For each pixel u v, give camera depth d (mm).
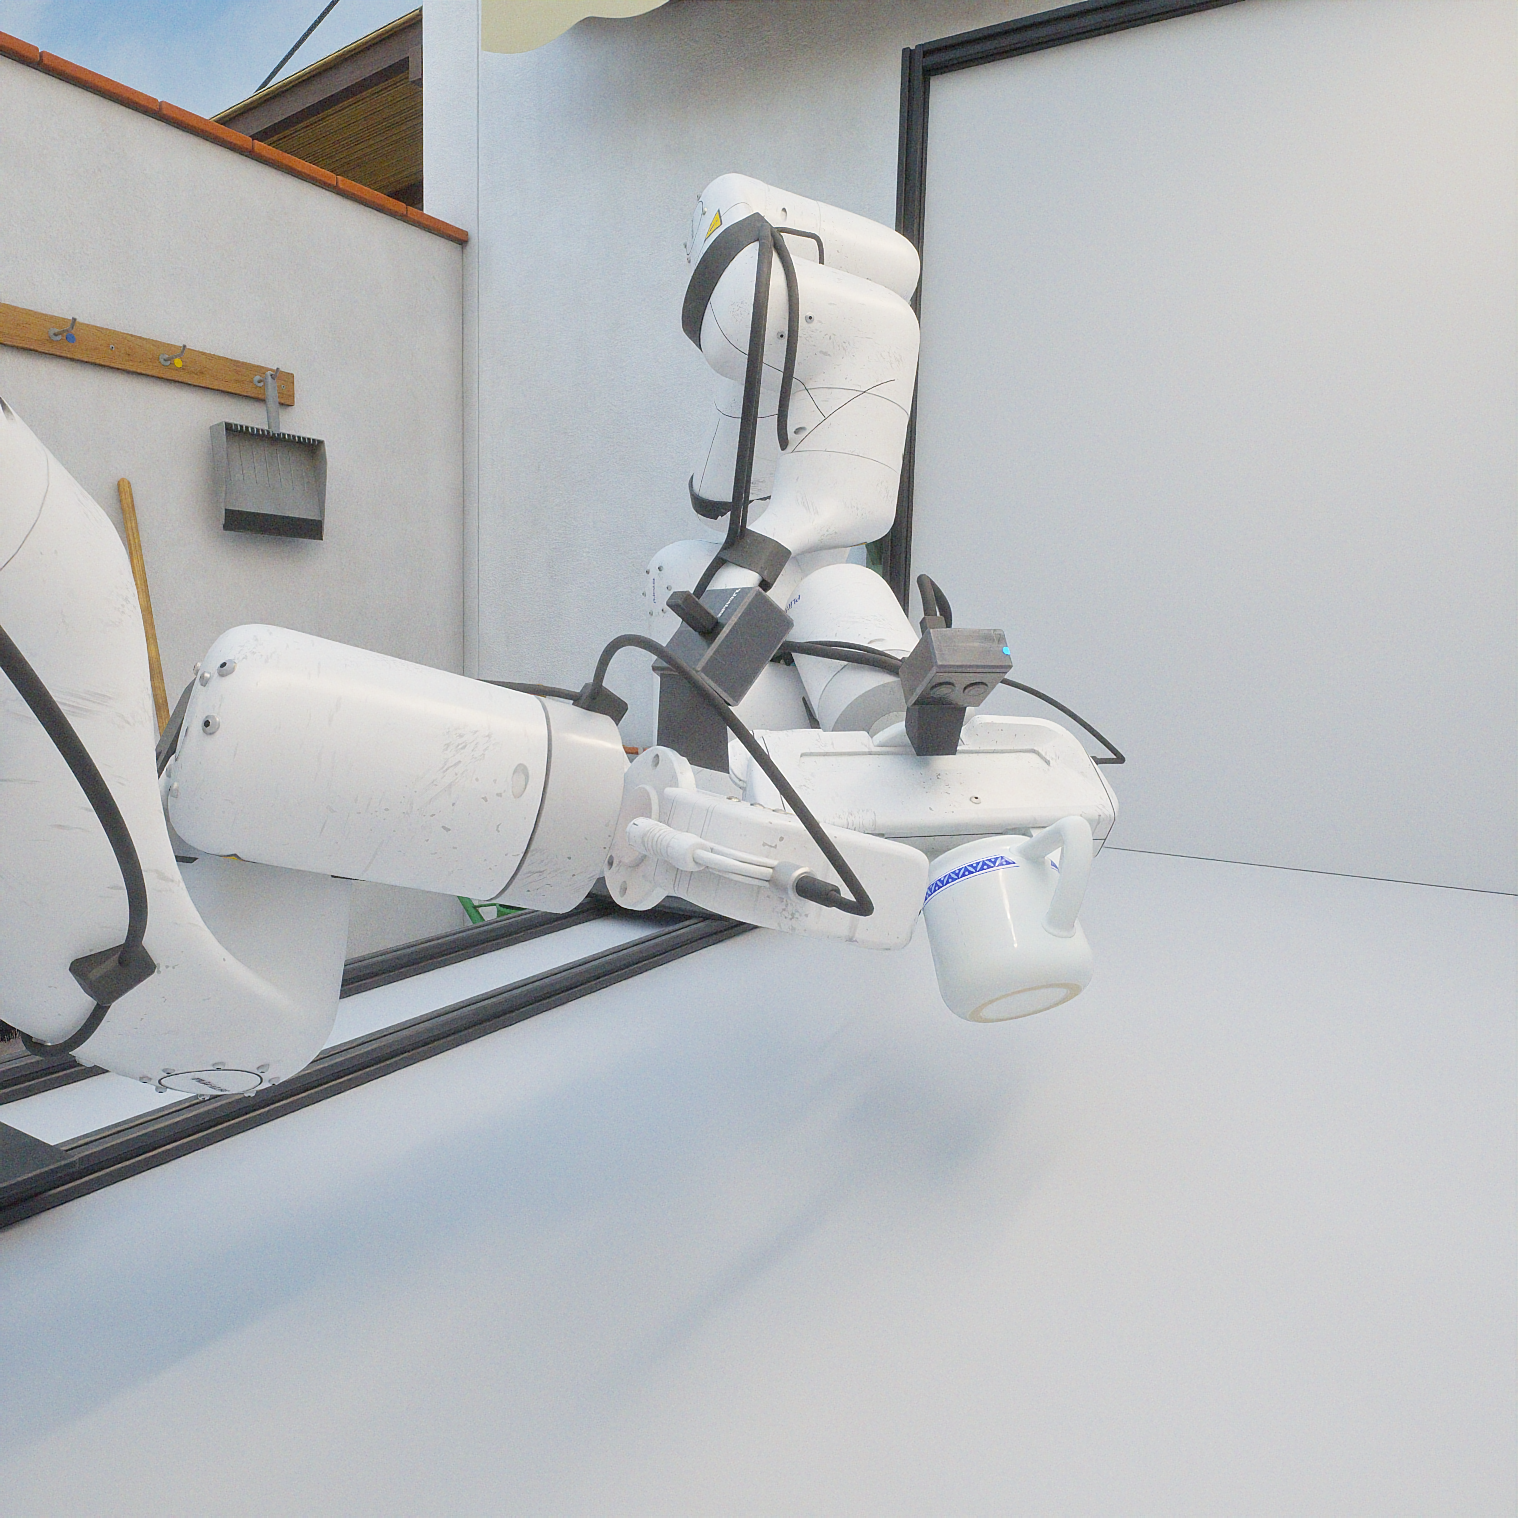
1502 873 1224
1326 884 1249
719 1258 465
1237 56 1293
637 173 2606
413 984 811
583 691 414
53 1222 479
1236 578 1337
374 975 801
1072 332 1411
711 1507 332
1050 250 1417
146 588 2200
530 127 2759
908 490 1527
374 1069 636
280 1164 536
